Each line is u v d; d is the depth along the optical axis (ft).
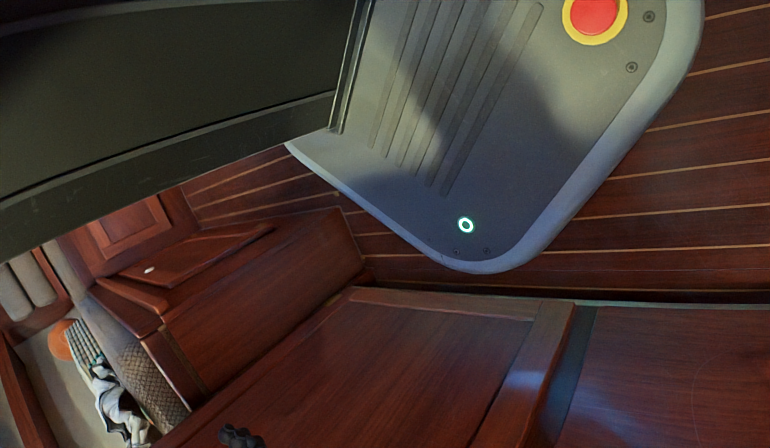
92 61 0.619
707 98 1.270
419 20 1.066
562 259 2.021
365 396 1.633
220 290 2.233
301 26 0.995
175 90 0.811
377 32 1.171
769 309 1.174
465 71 1.059
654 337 1.274
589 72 0.859
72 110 0.642
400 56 1.160
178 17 0.705
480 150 1.152
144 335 1.890
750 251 1.387
